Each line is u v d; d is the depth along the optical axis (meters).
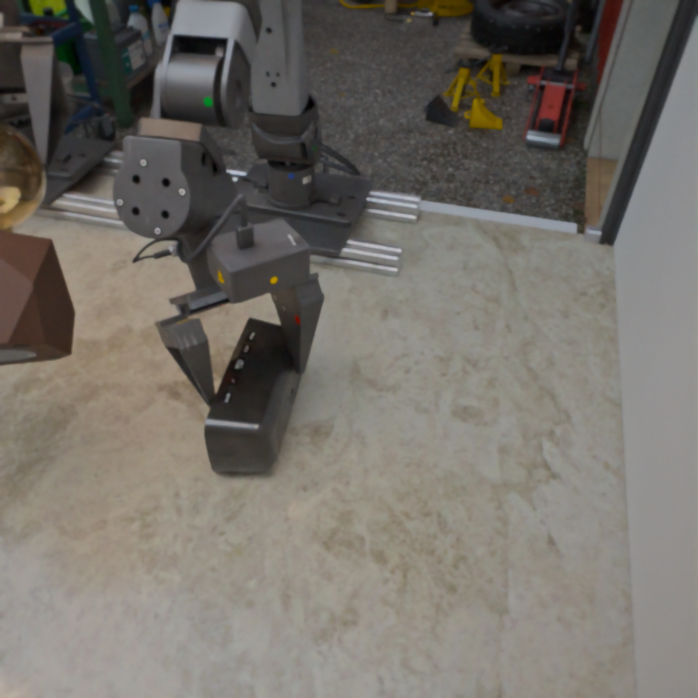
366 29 3.795
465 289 0.821
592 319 0.782
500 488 0.606
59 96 0.581
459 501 0.595
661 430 0.536
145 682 0.480
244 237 0.463
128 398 0.682
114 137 2.736
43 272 0.497
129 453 0.630
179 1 0.523
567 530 0.575
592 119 2.629
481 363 0.725
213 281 0.541
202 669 0.487
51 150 0.575
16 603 0.522
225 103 0.510
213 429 0.560
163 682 0.480
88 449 0.633
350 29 3.792
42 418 0.661
